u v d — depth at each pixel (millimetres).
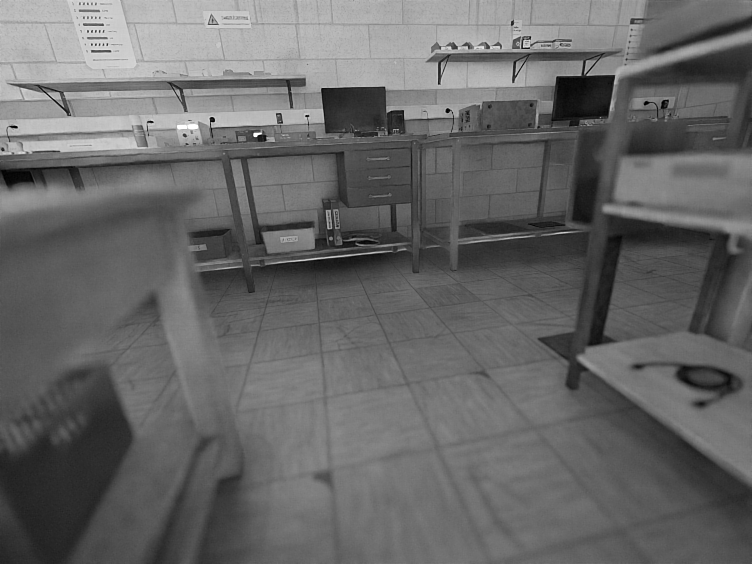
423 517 767
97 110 2267
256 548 725
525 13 2569
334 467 906
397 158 2095
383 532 741
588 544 695
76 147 1836
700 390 902
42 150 1737
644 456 884
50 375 357
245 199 2627
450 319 1683
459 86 2651
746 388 901
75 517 602
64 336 382
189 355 760
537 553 685
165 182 2484
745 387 905
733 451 722
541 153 2962
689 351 1074
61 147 1823
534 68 2714
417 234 2285
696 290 1843
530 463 883
